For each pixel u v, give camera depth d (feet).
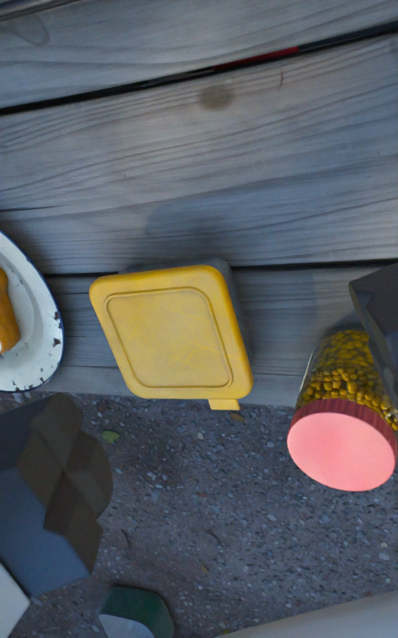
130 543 7.291
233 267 1.642
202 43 1.296
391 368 0.178
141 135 1.472
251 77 1.295
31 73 1.495
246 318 1.669
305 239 1.460
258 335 1.687
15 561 0.207
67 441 0.227
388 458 1.245
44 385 2.207
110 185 1.590
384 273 0.200
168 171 1.499
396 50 1.170
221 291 1.438
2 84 1.545
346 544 5.742
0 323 1.940
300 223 1.441
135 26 1.332
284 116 1.314
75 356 2.047
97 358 2.010
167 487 6.361
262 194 1.436
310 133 1.313
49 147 1.597
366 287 0.196
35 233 1.792
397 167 1.286
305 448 1.322
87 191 1.630
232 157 1.412
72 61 1.435
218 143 1.406
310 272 1.511
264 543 6.262
